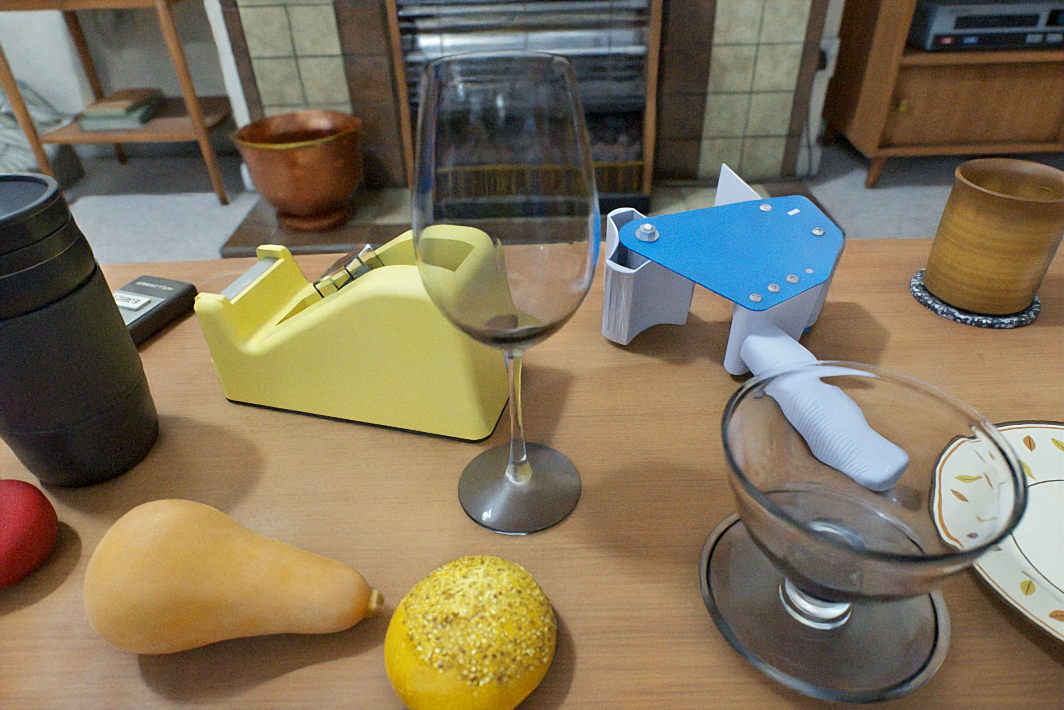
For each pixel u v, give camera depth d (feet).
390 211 5.405
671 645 1.036
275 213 5.426
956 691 0.970
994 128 5.569
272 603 0.984
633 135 5.150
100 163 6.856
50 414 1.197
